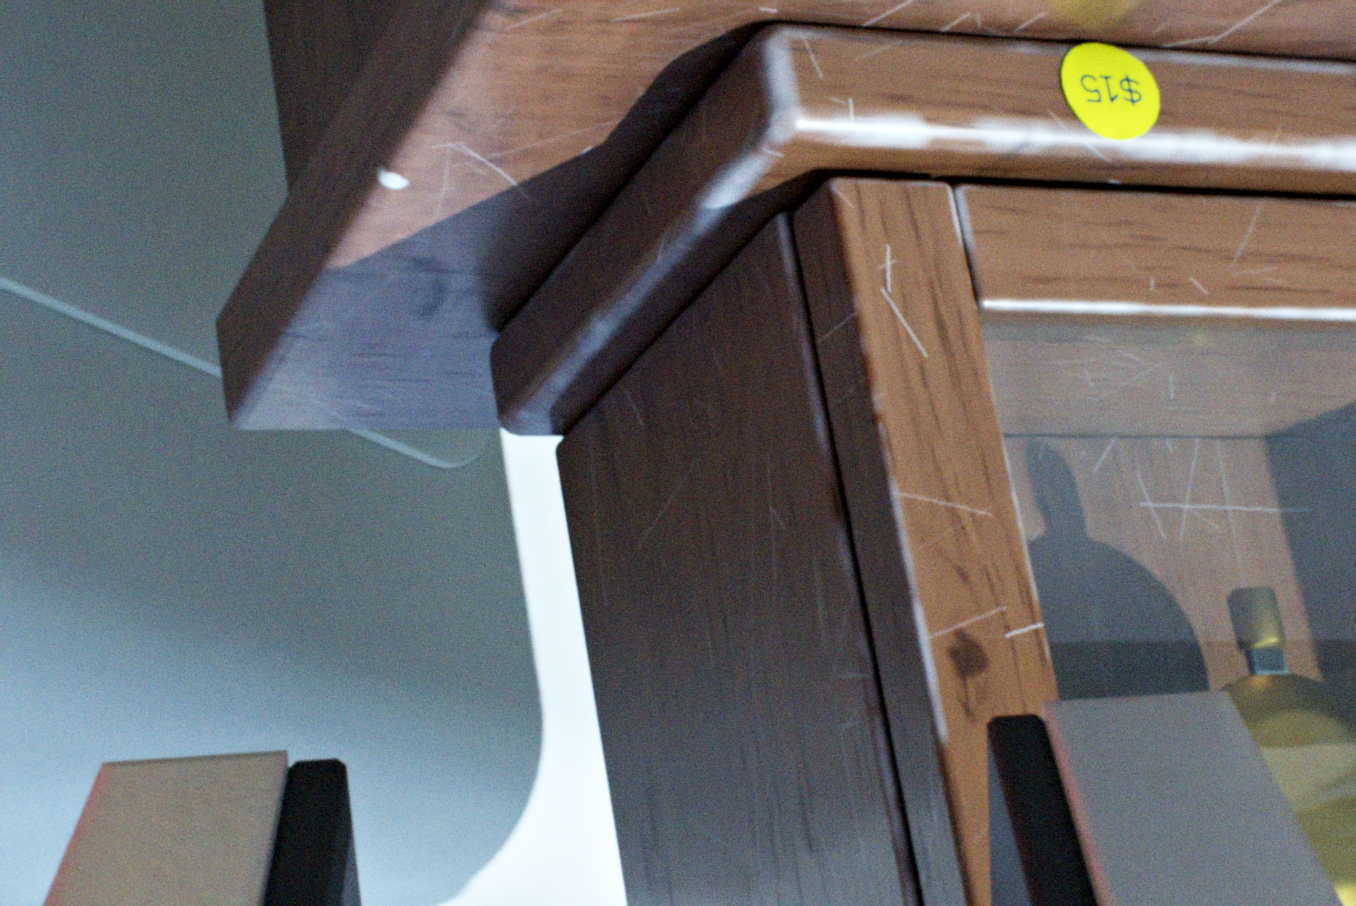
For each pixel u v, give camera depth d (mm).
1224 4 548
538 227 587
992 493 516
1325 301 562
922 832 498
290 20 670
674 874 578
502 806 889
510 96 537
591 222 589
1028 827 103
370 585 841
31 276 743
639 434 593
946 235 533
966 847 488
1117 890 98
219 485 792
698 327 570
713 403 564
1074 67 545
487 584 897
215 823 106
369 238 580
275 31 681
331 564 827
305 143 662
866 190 530
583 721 922
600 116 549
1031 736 109
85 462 746
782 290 540
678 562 577
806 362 533
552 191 574
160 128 812
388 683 835
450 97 534
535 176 567
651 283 566
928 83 531
